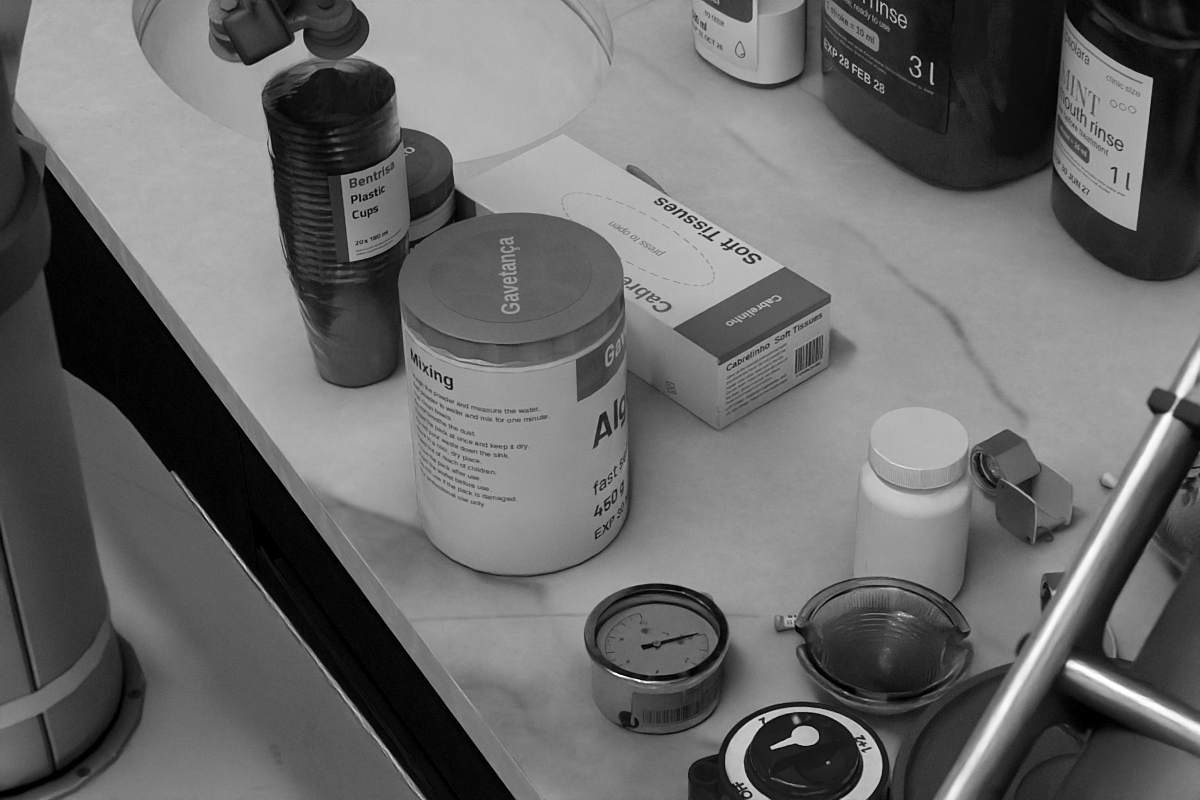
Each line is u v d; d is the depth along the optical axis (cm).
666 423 136.4
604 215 143.2
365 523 133.1
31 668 51.8
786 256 146.8
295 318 147.5
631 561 128.4
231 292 150.3
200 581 60.7
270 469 149.7
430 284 122.9
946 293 142.4
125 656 56.6
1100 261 142.8
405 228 136.0
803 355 136.4
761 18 157.2
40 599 51.0
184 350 150.7
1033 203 148.2
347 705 60.0
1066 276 142.4
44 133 166.5
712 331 133.9
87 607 52.6
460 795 136.2
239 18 107.7
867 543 121.5
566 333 119.0
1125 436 131.2
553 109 183.0
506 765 120.2
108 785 53.8
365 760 56.9
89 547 52.4
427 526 130.5
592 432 123.5
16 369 47.8
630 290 137.4
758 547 128.1
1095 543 42.9
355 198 132.2
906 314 141.3
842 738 109.0
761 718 112.1
